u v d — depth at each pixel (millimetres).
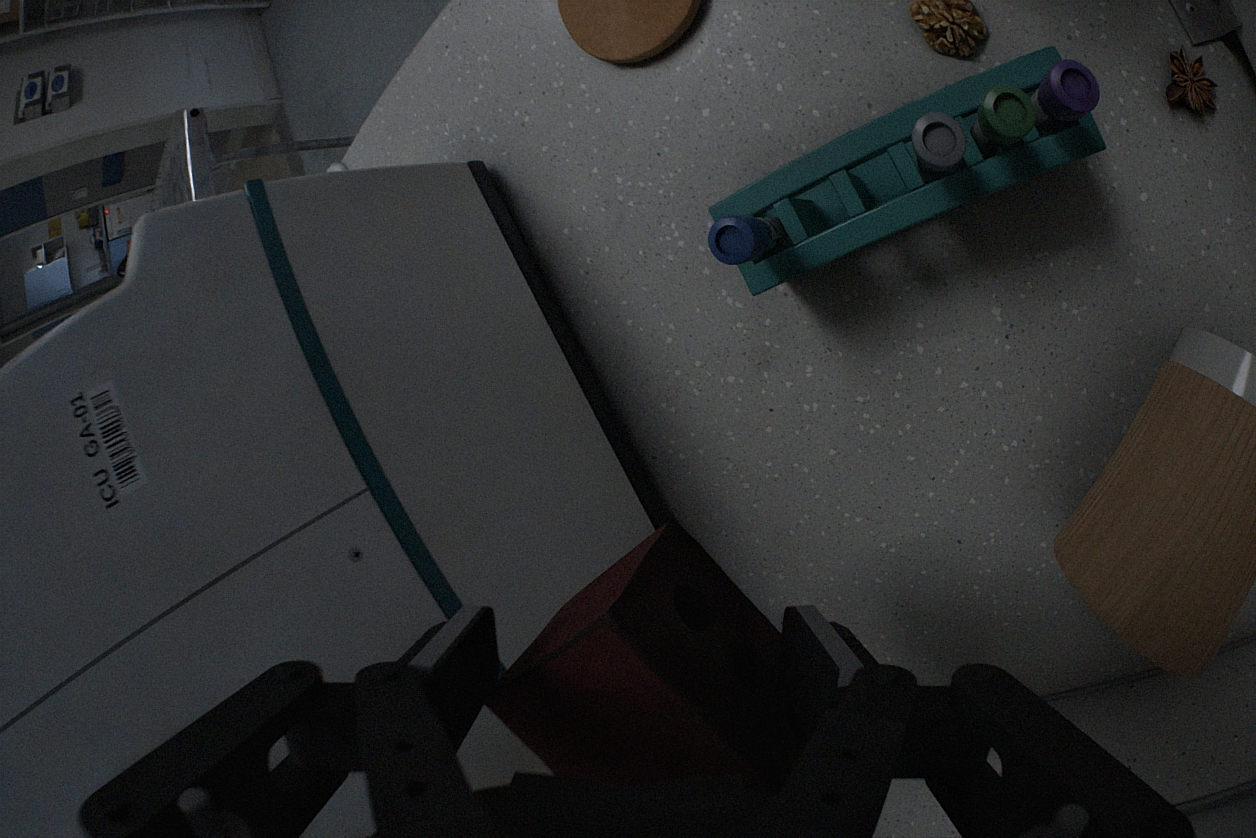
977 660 239
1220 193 87
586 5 201
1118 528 121
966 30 125
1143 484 115
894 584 255
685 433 292
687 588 120
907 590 251
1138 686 168
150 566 111
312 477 167
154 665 102
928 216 141
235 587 133
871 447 235
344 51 1485
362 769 72
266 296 166
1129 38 85
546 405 266
